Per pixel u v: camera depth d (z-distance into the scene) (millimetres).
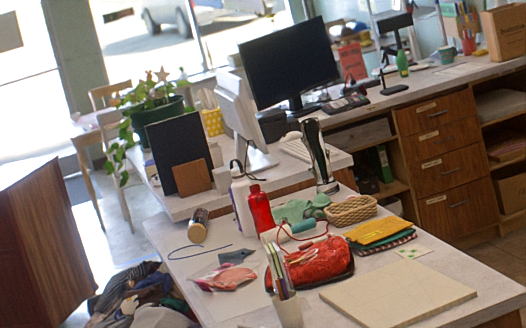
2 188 5174
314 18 5441
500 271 5174
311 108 5331
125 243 6995
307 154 4345
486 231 5633
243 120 4171
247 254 3499
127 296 4651
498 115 5557
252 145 4282
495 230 5656
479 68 5484
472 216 5504
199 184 4185
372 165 5613
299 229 3591
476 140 5471
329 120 5105
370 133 5221
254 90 5093
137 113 5101
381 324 2678
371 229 3365
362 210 3611
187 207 4008
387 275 3016
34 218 5414
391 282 2955
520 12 5534
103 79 9551
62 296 5529
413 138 5317
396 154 5398
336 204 3699
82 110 9488
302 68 5340
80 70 9446
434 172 5386
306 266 3099
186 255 3638
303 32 5372
